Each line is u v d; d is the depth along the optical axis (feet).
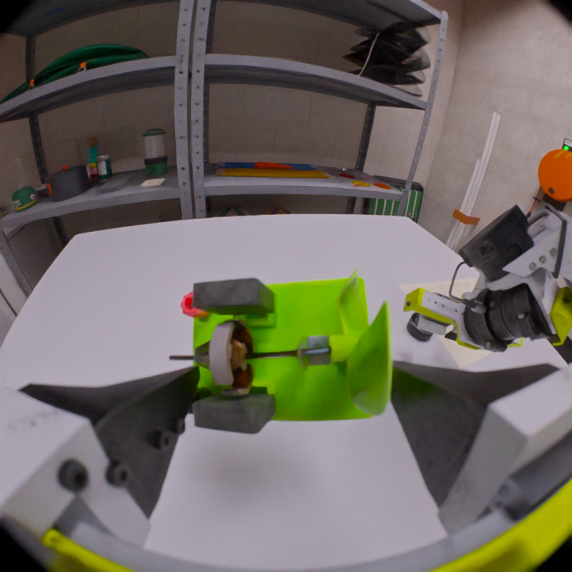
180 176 2.131
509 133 2.490
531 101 1.851
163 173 2.706
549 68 1.247
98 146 2.559
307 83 2.776
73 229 3.163
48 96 1.338
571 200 1.707
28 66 1.143
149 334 0.971
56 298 1.015
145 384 0.191
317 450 0.676
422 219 5.056
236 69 2.031
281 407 0.379
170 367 0.861
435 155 4.276
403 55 1.939
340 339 0.281
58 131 2.103
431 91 2.087
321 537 0.434
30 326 0.814
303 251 1.697
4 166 1.864
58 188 1.821
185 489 0.510
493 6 1.383
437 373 0.190
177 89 1.581
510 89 2.110
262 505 0.511
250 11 1.965
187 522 0.425
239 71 2.057
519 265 0.413
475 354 1.044
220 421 0.241
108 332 0.929
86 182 2.148
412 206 4.809
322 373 0.385
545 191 1.993
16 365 0.622
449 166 3.991
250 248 1.655
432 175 4.500
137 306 1.093
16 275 2.008
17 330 0.763
